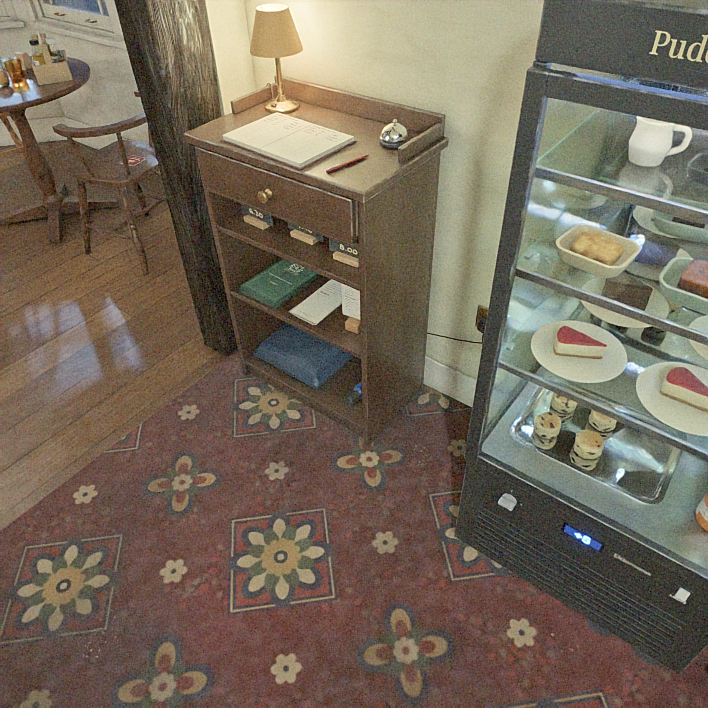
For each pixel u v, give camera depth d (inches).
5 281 113.31
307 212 60.87
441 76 60.56
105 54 133.26
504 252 40.77
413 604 64.87
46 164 123.66
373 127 65.97
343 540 70.85
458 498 74.76
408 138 61.79
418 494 75.36
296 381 86.60
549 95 33.00
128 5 63.33
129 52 67.78
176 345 98.06
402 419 84.76
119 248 120.97
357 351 71.21
